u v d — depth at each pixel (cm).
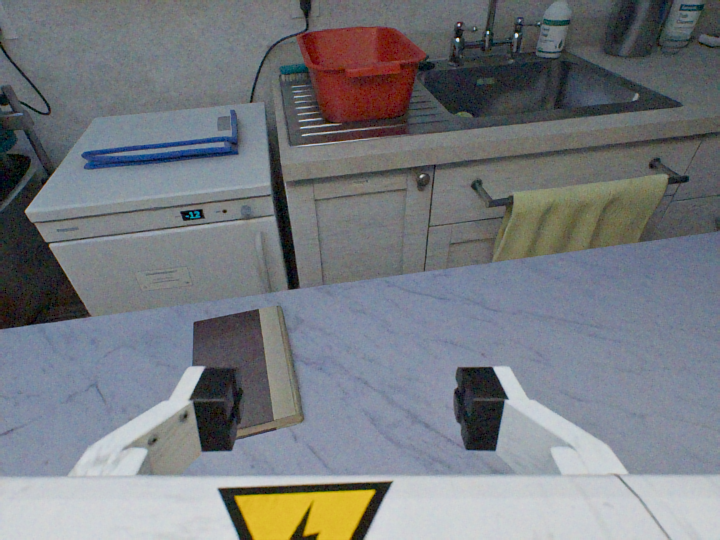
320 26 124.7
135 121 110.5
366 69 85.6
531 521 7.1
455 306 73.3
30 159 118.8
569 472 8.9
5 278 101.7
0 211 98.0
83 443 56.7
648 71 118.2
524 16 132.4
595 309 71.6
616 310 71.3
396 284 78.0
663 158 101.3
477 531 6.9
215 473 53.0
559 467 9.0
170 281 102.4
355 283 78.7
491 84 130.2
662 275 77.3
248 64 127.7
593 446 9.6
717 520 7.1
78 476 8.1
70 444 56.6
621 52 128.5
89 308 103.4
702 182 108.1
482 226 105.0
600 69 120.5
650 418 56.5
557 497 7.5
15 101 103.6
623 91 109.4
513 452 11.3
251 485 7.8
